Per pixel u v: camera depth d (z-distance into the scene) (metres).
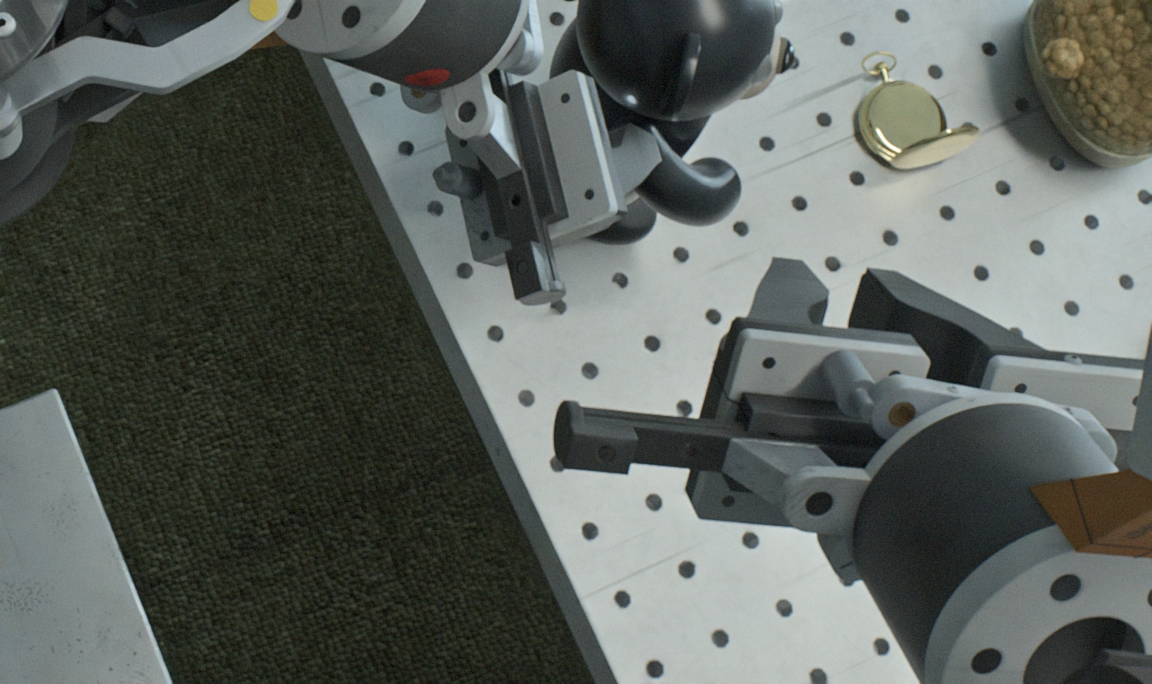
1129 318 0.667
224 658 1.312
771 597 0.633
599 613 0.632
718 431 0.393
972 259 0.677
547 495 0.647
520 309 0.672
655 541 0.641
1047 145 0.693
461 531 1.343
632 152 0.567
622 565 0.638
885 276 0.467
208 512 1.351
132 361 1.393
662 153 0.596
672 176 0.597
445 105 0.523
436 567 1.334
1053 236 0.680
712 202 0.605
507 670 1.306
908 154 0.665
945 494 0.355
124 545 1.342
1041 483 0.344
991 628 0.331
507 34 0.513
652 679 0.623
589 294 0.674
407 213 0.687
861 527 0.377
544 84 0.534
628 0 0.564
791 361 0.397
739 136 0.696
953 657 0.333
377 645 1.314
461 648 1.312
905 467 0.369
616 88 0.576
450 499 1.352
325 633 1.317
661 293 0.674
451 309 0.673
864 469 0.381
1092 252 0.677
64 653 0.858
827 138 0.695
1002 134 0.695
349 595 1.327
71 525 0.880
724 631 0.629
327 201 1.438
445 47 0.501
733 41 0.558
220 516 1.349
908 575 0.354
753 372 0.398
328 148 1.455
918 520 0.357
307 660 1.310
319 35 0.495
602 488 0.648
